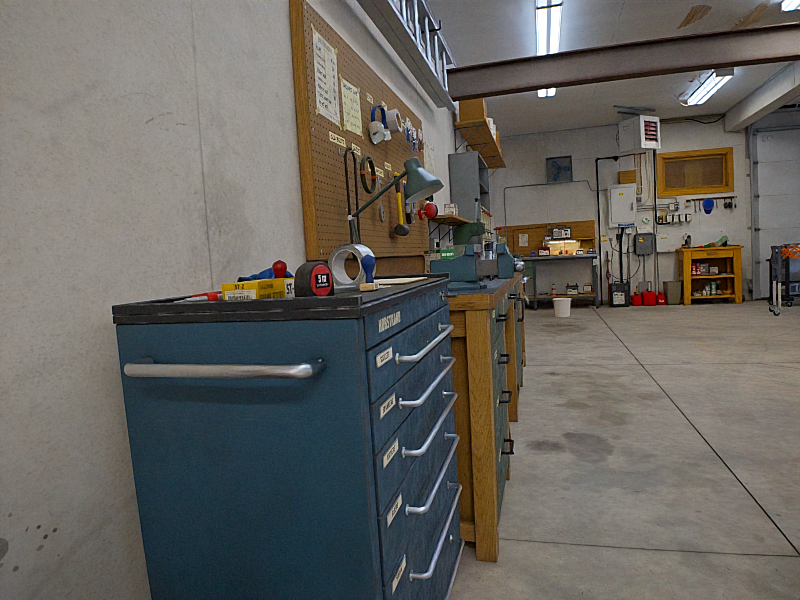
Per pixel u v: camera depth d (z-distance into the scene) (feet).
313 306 2.506
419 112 11.582
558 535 5.786
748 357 13.625
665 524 5.811
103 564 2.909
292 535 2.687
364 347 2.551
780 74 19.139
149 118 3.436
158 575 2.991
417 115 11.373
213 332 2.702
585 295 26.883
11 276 2.466
